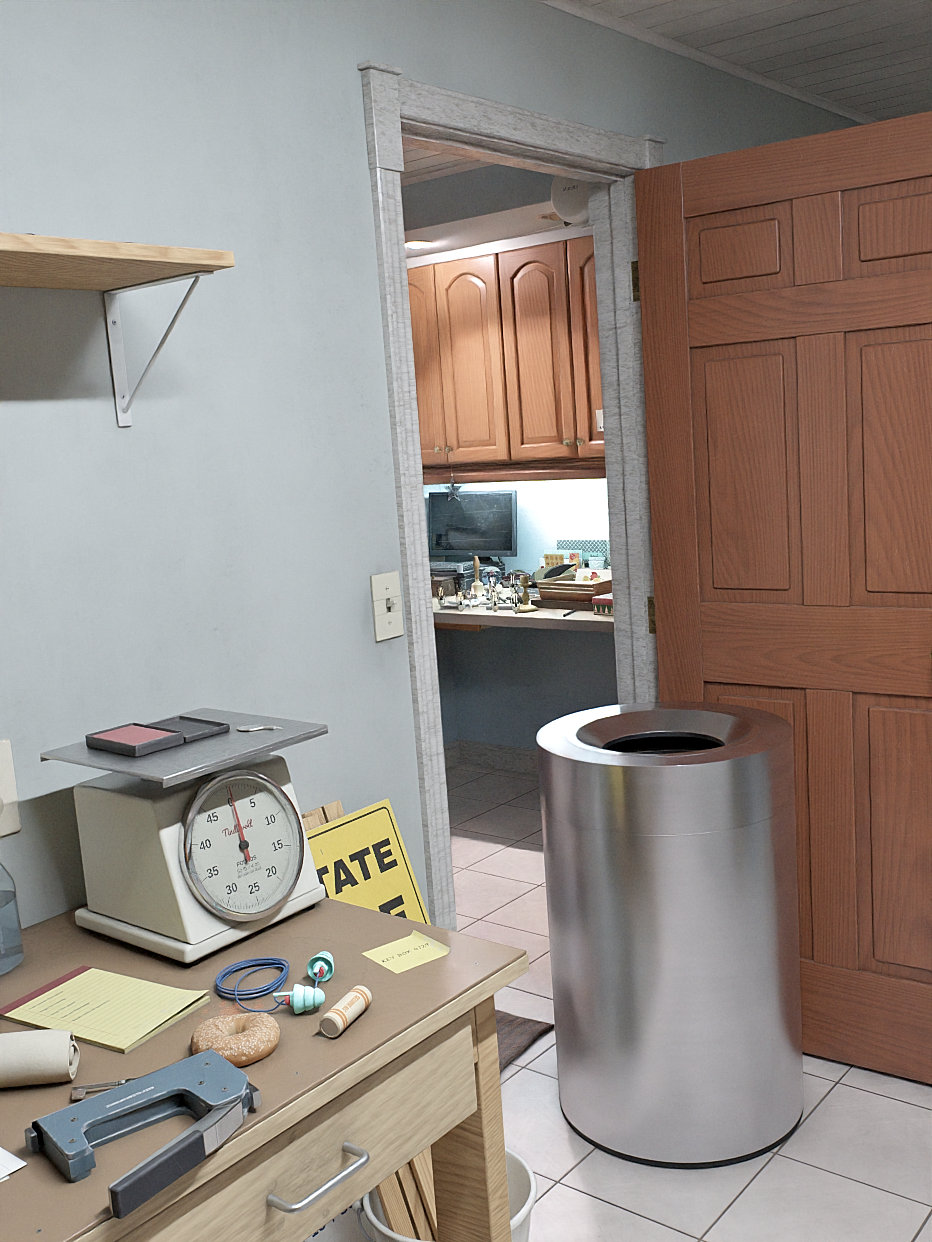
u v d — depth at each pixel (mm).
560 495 4862
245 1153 1100
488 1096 1429
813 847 2680
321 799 2022
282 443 1921
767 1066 2408
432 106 2137
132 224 1690
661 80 2753
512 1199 1983
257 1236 1130
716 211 2568
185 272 1534
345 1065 1197
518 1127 2585
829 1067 2732
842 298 2446
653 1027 2363
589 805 2350
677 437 2706
